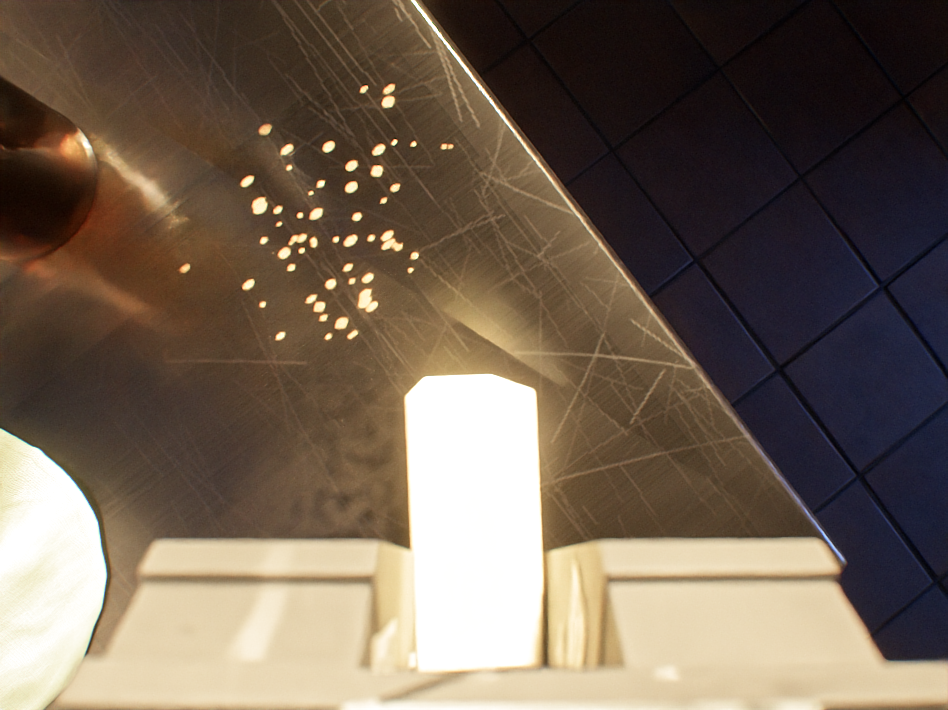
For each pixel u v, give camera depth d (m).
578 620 0.105
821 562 0.087
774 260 1.215
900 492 1.222
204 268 0.271
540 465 0.276
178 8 0.271
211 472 0.271
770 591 0.086
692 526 0.278
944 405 1.227
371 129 0.274
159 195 0.271
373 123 0.274
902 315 1.225
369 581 0.086
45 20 0.269
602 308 0.277
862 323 1.220
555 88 1.202
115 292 0.270
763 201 1.214
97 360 0.270
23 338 0.269
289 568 0.086
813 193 1.220
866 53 1.222
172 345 0.271
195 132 0.271
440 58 0.275
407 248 0.274
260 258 0.272
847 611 0.083
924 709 0.068
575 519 0.276
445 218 0.275
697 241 1.210
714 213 1.211
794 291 1.216
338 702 0.068
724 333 1.212
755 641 0.079
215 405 0.271
